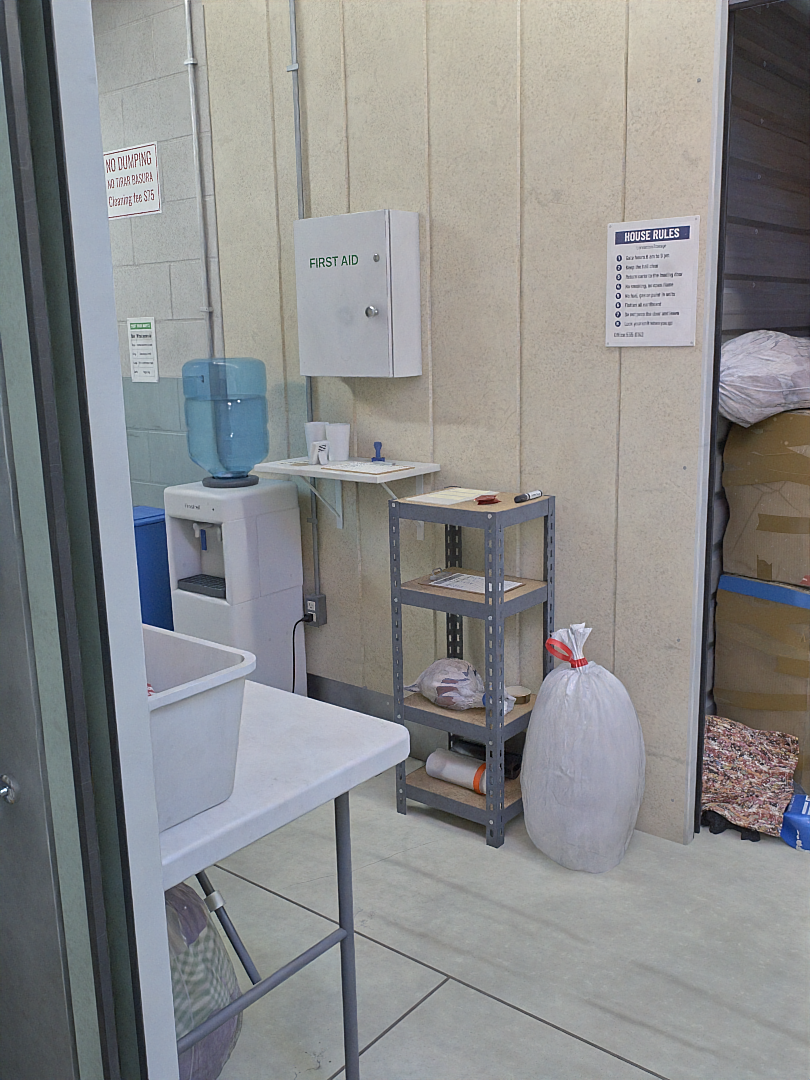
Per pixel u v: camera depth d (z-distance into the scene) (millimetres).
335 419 3211
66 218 865
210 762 1346
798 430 2684
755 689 2894
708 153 2318
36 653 950
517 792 2794
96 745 1003
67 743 944
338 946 2283
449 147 2758
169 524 3270
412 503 2668
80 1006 1022
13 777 1010
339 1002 2093
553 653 2570
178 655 1477
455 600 2631
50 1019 1060
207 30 3258
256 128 3200
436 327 2895
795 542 2738
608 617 2709
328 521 3313
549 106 2549
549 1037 1975
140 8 3439
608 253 2514
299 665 3414
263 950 2275
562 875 2553
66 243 871
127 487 943
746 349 2617
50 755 968
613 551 2663
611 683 2532
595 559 2702
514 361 2750
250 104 3198
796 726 2816
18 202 833
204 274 3452
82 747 936
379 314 2826
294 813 1417
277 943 2299
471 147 2714
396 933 2326
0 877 1074
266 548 3229
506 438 2812
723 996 2082
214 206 3388
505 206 2681
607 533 2665
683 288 2409
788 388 2625
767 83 2828
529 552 2832
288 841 2757
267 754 1542
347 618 3339
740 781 2817
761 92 2801
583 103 2490
